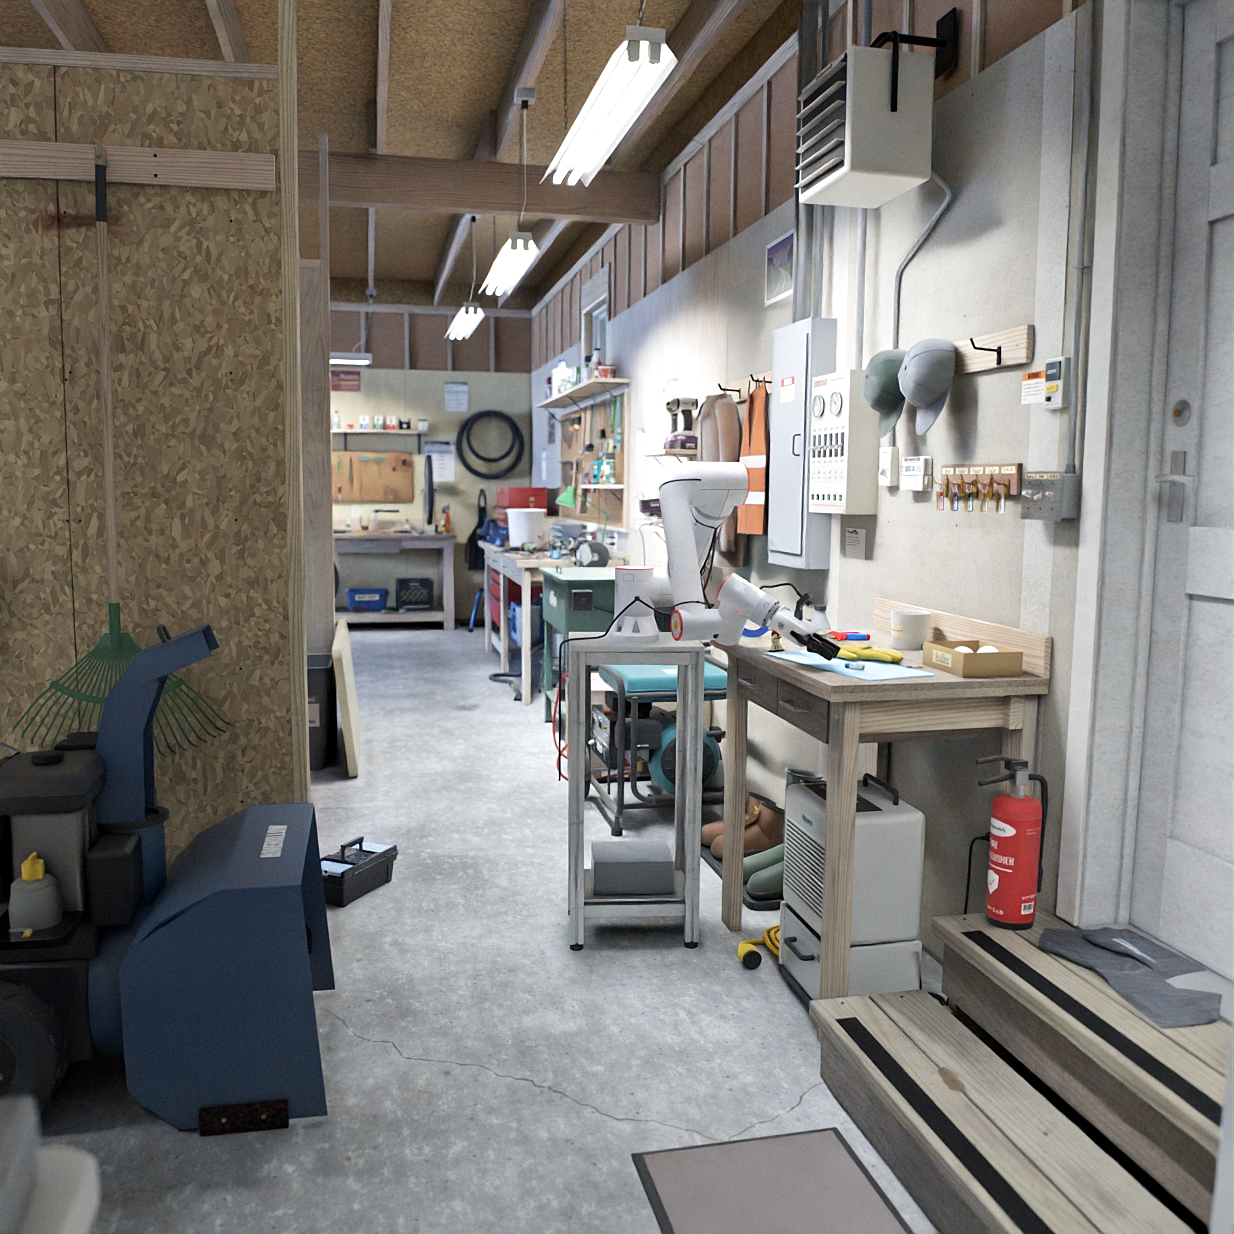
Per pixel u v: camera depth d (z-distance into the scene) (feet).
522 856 13.276
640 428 21.352
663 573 10.617
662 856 10.840
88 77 9.009
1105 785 8.089
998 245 9.130
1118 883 8.215
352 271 32.864
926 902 10.545
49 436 9.279
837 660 9.278
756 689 10.203
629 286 22.223
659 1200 6.798
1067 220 8.183
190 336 9.437
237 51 14.671
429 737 19.498
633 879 10.690
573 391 24.243
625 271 22.614
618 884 10.686
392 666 27.081
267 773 10.027
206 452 9.580
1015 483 8.881
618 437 22.303
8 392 9.165
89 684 9.348
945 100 9.901
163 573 9.620
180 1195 6.781
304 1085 7.580
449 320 34.525
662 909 10.573
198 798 9.915
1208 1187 5.691
